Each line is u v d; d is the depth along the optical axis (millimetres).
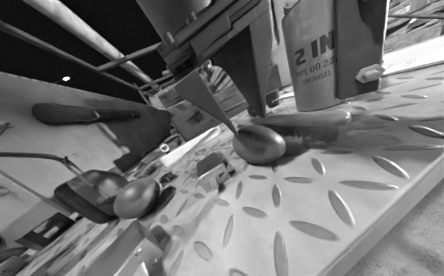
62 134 424
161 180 205
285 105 306
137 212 134
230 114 520
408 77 156
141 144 874
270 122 173
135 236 93
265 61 74
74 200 148
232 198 112
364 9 118
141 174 311
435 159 68
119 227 158
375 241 68
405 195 62
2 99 331
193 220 110
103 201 165
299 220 72
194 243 90
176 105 2496
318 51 154
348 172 84
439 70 138
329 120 104
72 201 146
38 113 376
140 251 81
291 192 90
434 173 70
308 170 100
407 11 867
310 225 67
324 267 53
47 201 313
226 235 84
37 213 313
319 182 87
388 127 101
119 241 96
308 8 139
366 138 102
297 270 55
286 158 126
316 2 133
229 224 90
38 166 327
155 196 151
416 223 454
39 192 305
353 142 104
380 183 70
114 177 190
